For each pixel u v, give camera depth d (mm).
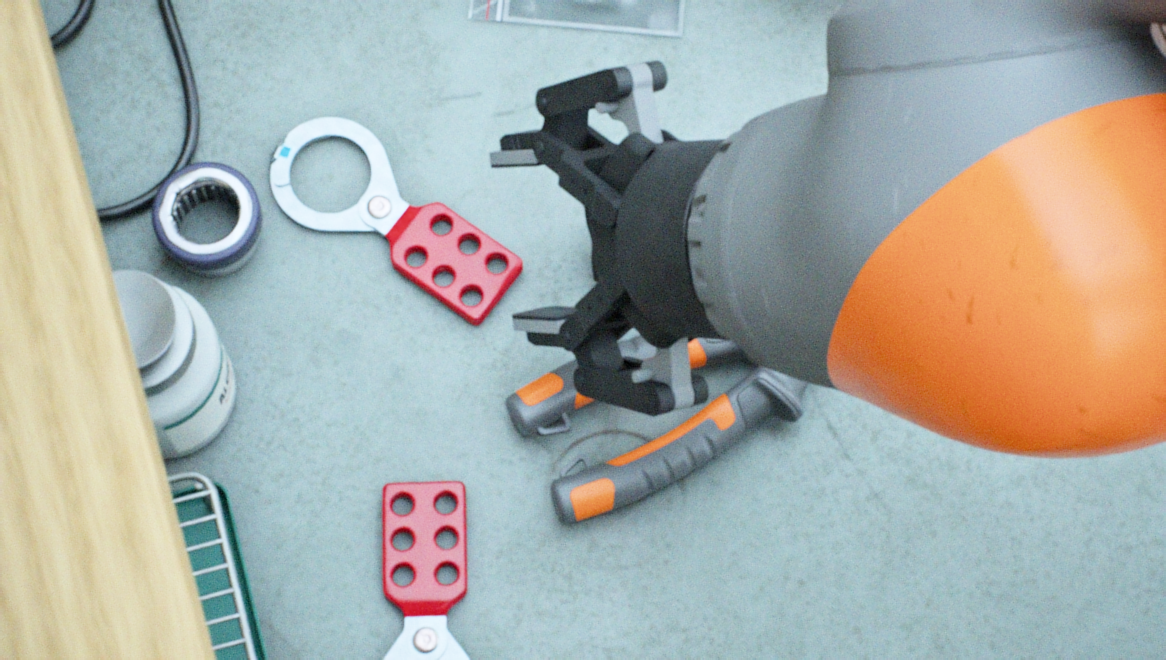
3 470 481
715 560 1057
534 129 1013
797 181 784
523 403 1054
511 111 1121
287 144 1108
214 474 1067
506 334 1088
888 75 742
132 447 483
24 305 491
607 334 992
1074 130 718
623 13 1136
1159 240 710
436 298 1090
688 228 850
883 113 741
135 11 1135
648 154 923
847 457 1071
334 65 1127
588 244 1101
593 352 986
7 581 474
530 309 1091
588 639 1046
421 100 1122
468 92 1123
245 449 1071
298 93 1123
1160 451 1073
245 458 1070
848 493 1066
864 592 1053
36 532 477
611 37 1132
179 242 1068
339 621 1048
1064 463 1071
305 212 1100
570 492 1041
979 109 723
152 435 496
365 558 1056
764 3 1138
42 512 478
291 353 1084
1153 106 733
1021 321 711
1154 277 707
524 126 1118
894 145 735
